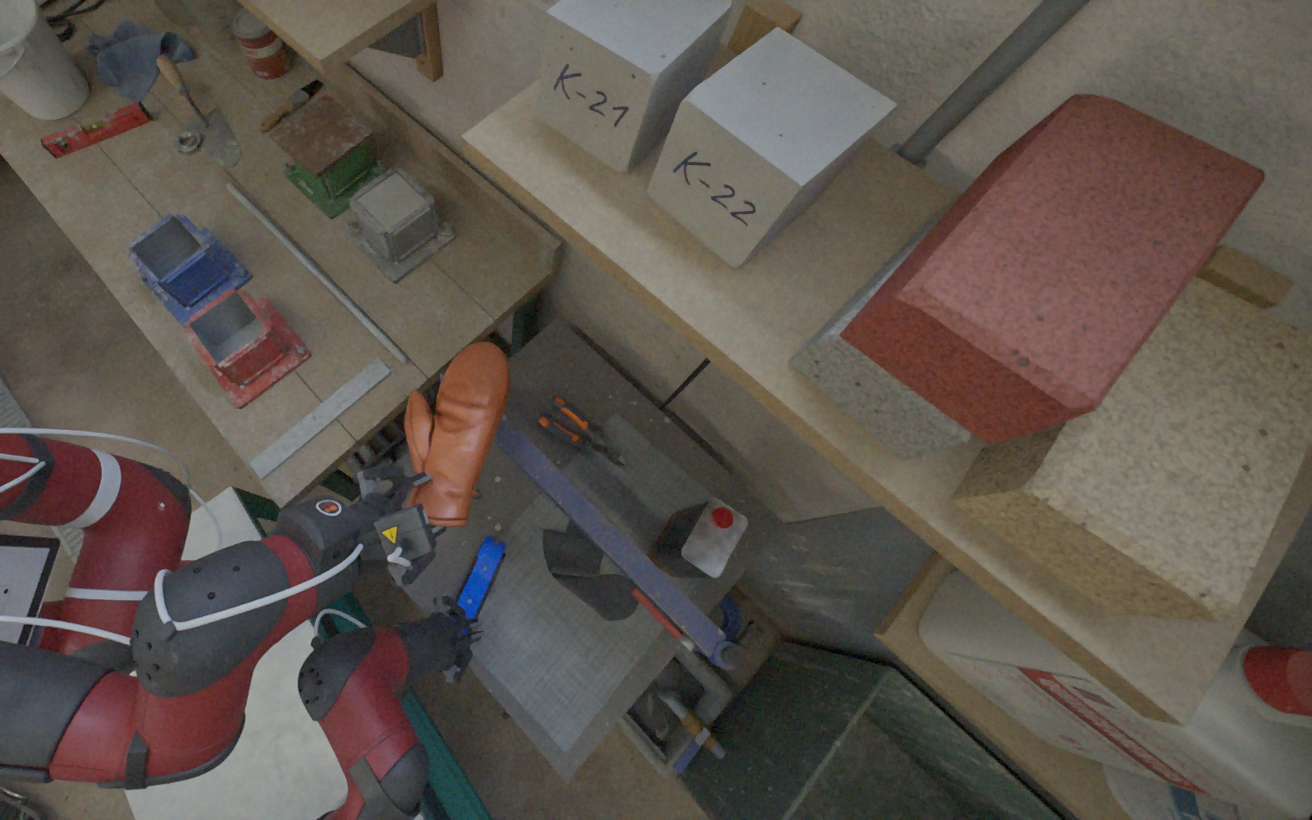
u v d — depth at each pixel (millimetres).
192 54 1300
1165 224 293
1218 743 463
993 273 285
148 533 769
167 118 1246
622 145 433
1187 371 327
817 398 388
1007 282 283
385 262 1083
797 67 365
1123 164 307
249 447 969
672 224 441
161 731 407
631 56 372
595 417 1079
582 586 959
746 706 1441
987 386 288
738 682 1568
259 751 986
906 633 692
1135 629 334
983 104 420
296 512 475
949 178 470
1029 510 320
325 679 601
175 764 422
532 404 1091
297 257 1092
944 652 659
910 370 317
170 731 407
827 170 354
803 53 370
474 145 474
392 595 1670
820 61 367
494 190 1056
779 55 369
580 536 991
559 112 456
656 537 996
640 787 1485
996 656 588
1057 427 327
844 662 1261
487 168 482
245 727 1000
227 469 1818
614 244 436
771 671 1477
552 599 963
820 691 1248
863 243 432
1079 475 307
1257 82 326
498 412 707
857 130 345
